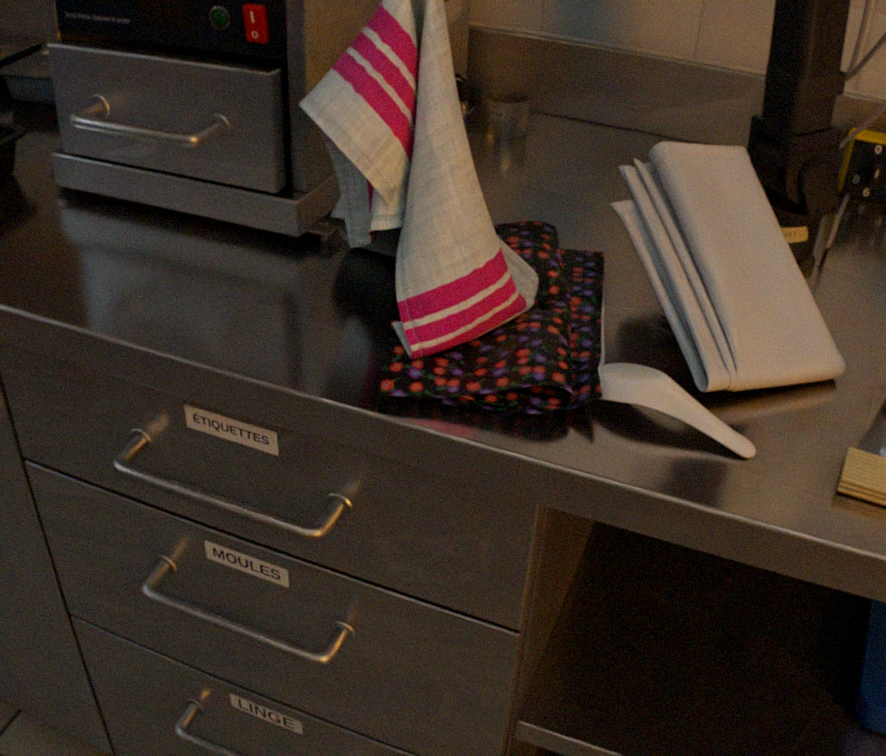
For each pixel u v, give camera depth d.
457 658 0.829
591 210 0.984
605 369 0.700
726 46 1.102
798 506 0.620
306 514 0.800
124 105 0.866
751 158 0.862
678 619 1.014
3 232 0.897
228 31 0.806
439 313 0.703
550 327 0.737
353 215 0.805
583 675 0.949
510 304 0.732
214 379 0.727
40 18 1.443
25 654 1.181
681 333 0.734
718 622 1.011
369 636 0.861
